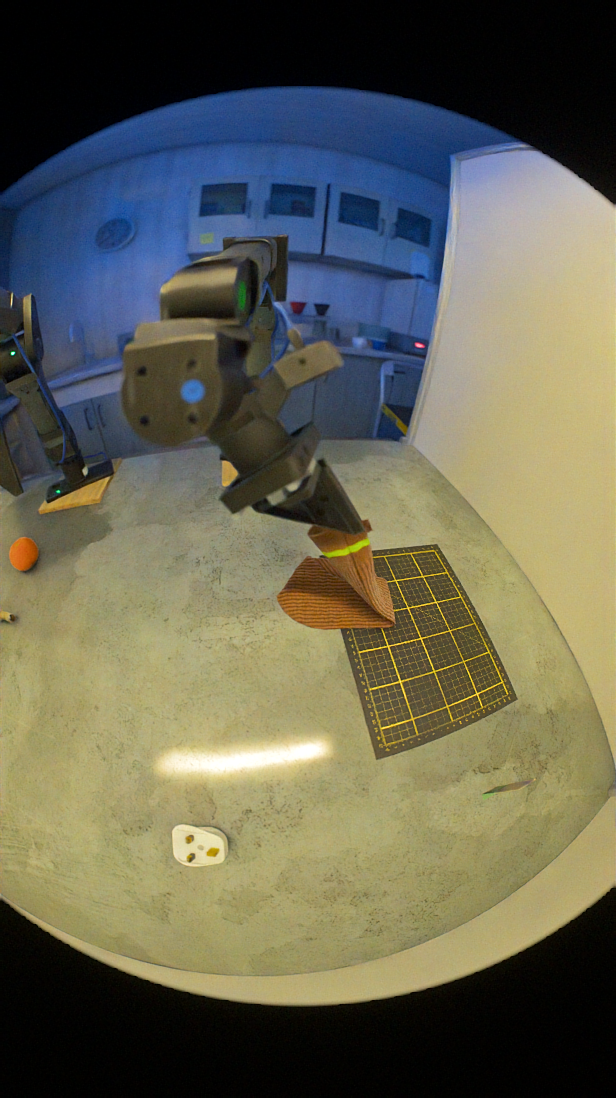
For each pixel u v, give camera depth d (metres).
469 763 0.225
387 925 0.079
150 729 0.243
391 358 1.397
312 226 0.915
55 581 0.361
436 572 0.428
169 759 0.223
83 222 0.522
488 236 0.235
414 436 0.748
